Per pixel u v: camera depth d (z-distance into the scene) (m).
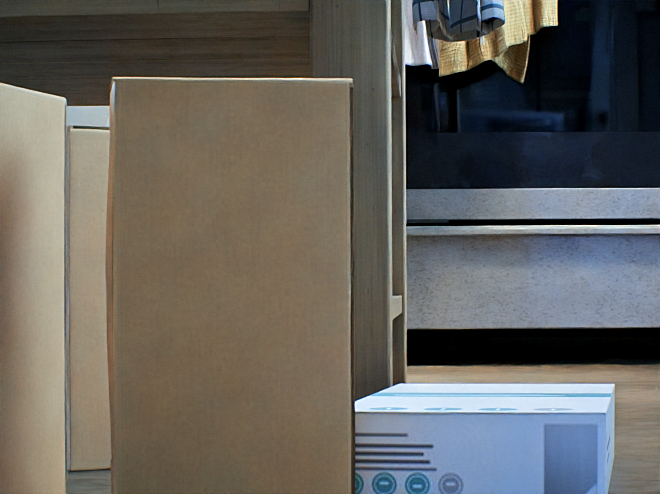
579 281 2.755
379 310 1.312
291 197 0.941
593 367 2.685
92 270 1.206
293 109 0.943
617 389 2.114
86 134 1.206
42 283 0.999
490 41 2.661
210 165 0.935
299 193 0.942
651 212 2.750
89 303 1.204
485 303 2.763
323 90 0.946
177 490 0.928
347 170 0.947
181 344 0.930
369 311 1.312
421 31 2.656
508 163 2.768
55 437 1.013
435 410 1.028
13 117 0.963
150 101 0.931
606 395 1.152
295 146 0.943
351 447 0.944
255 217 0.938
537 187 2.764
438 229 2.753
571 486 1.001
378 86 1.316
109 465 1.209
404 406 1.064
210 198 0.935
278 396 0.937
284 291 0.939
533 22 2.702
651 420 1.624
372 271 1.313
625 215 2.753
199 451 0.930
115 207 0.927
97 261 1.208
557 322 2.755
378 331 1.311
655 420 1.623
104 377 1.209
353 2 1.319
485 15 1.505
